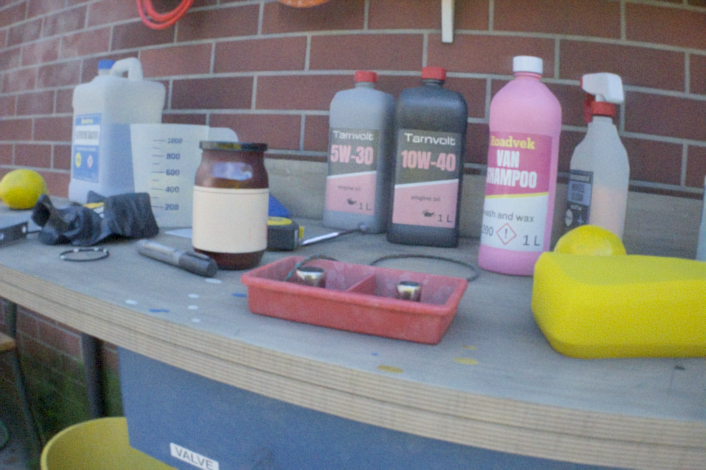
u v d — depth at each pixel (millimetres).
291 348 342
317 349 344
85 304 412
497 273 606
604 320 332
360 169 834
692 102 724
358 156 834
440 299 443
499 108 592
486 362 335
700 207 711
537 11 811
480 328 405
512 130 582
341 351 344
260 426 412
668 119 745
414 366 325
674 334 329
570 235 504
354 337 372
